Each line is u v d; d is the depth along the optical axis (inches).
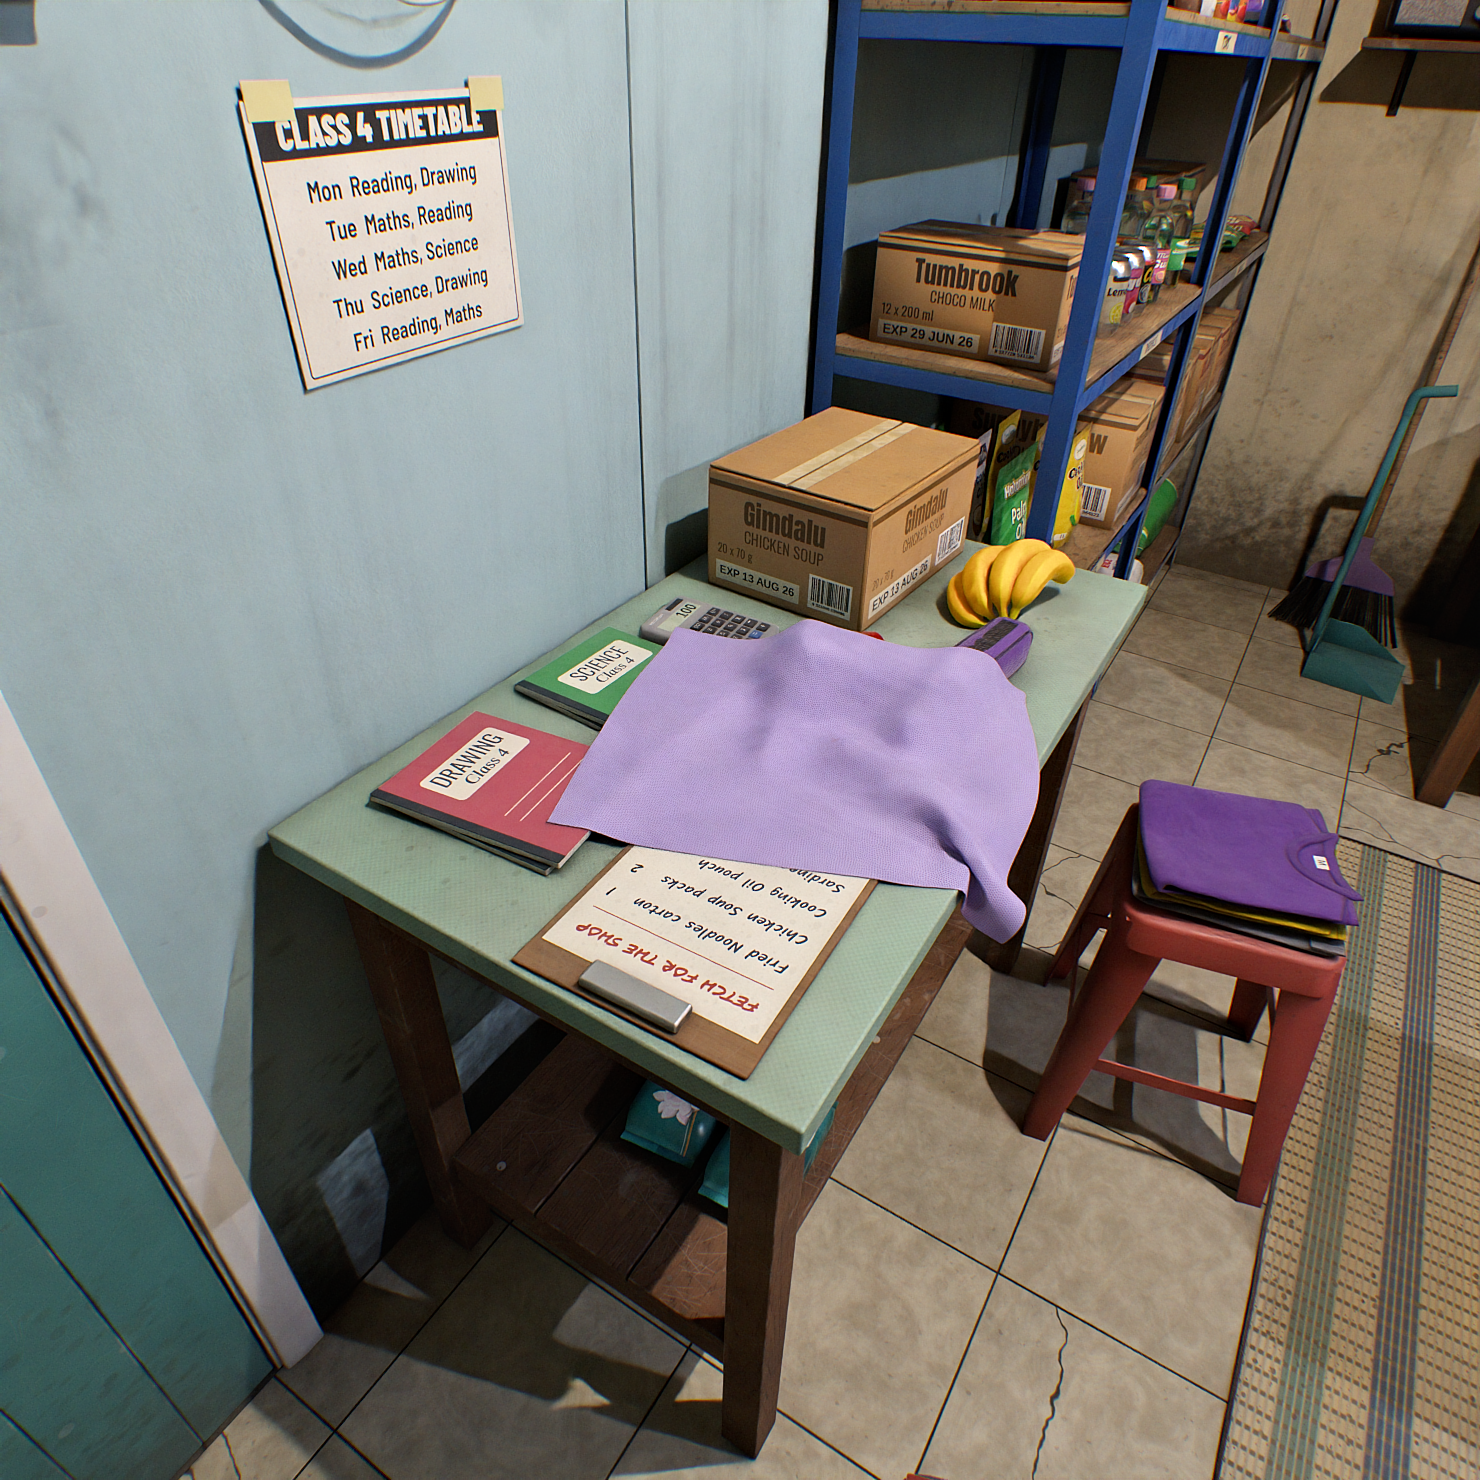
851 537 45.41
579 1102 49.61
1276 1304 50.68
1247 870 48.75
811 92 50.16
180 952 34.38
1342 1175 56.69
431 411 36.09
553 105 36.19
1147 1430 45.85
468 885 33.17
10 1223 32.01
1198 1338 49.25
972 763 39.50
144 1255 37.43
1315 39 92.07
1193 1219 54.36
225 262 27.92
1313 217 99.84
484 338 37.09
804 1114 26.46
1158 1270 52.01
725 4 42.35
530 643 45.46
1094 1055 53.77
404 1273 50.82
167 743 31.34
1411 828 82.73
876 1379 47.39
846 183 52.61
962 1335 49.14
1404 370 102.08
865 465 48.65
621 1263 43.13
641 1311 49.66
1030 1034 64.37
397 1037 41.91
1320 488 111.64
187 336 27.70
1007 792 37.98
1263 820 51.87
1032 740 40.96
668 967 30.28
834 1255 52.26
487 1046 53.64
